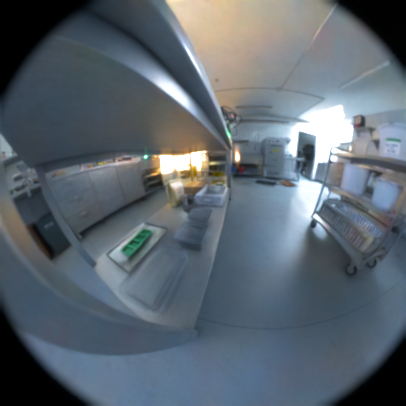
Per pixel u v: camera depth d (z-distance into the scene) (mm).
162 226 744
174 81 99
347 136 1389
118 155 505
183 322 213
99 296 314
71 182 623
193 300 289
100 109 104
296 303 318
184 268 370
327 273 388
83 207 801
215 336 257
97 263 361
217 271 600
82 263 475
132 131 285
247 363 129
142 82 62
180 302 279
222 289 484
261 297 407
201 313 363
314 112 1728
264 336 224
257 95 1766
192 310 254
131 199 1624
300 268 503
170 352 175
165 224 769
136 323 59
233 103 2302
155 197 2098
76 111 66
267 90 1487
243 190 2208
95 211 975
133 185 1644
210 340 241
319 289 327
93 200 942
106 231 958
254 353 164
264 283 480
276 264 584
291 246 700
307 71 585
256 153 3624
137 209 1558
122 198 1448
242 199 1728
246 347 196
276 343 178
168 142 614
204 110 237
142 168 1806
